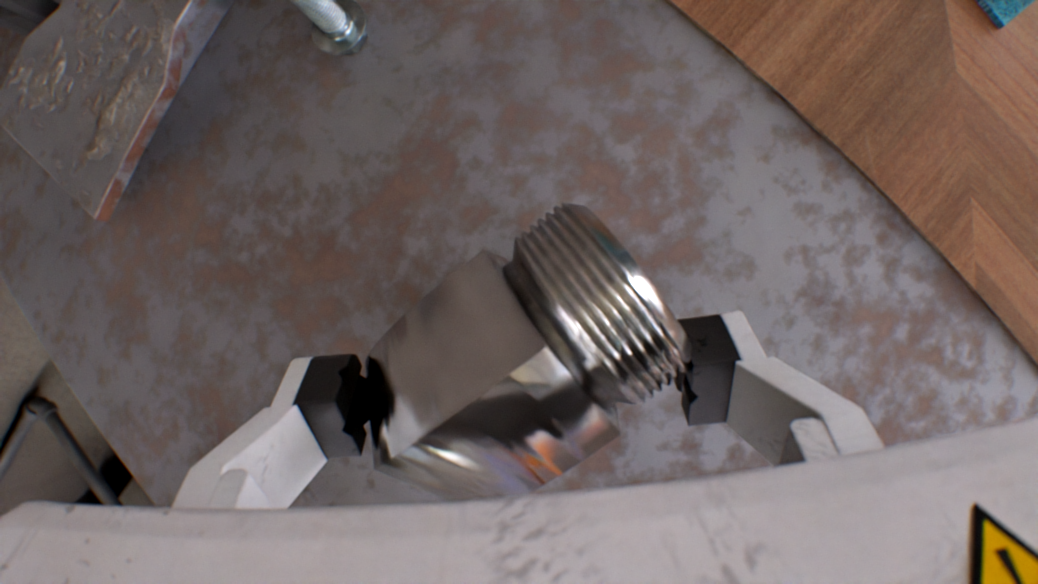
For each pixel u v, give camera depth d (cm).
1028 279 17.5
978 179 17.8
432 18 21.0
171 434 22.5
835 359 18.8
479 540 6.9
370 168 21.2
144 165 22.8
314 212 21.6
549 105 20.3
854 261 18.8
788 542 6.2
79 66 19.2
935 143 18.0
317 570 6.7
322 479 21.4
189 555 7.0
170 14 18.5
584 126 20.1
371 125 21.3
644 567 6.3
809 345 19.0
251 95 22.0
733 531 6.5
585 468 20.0
